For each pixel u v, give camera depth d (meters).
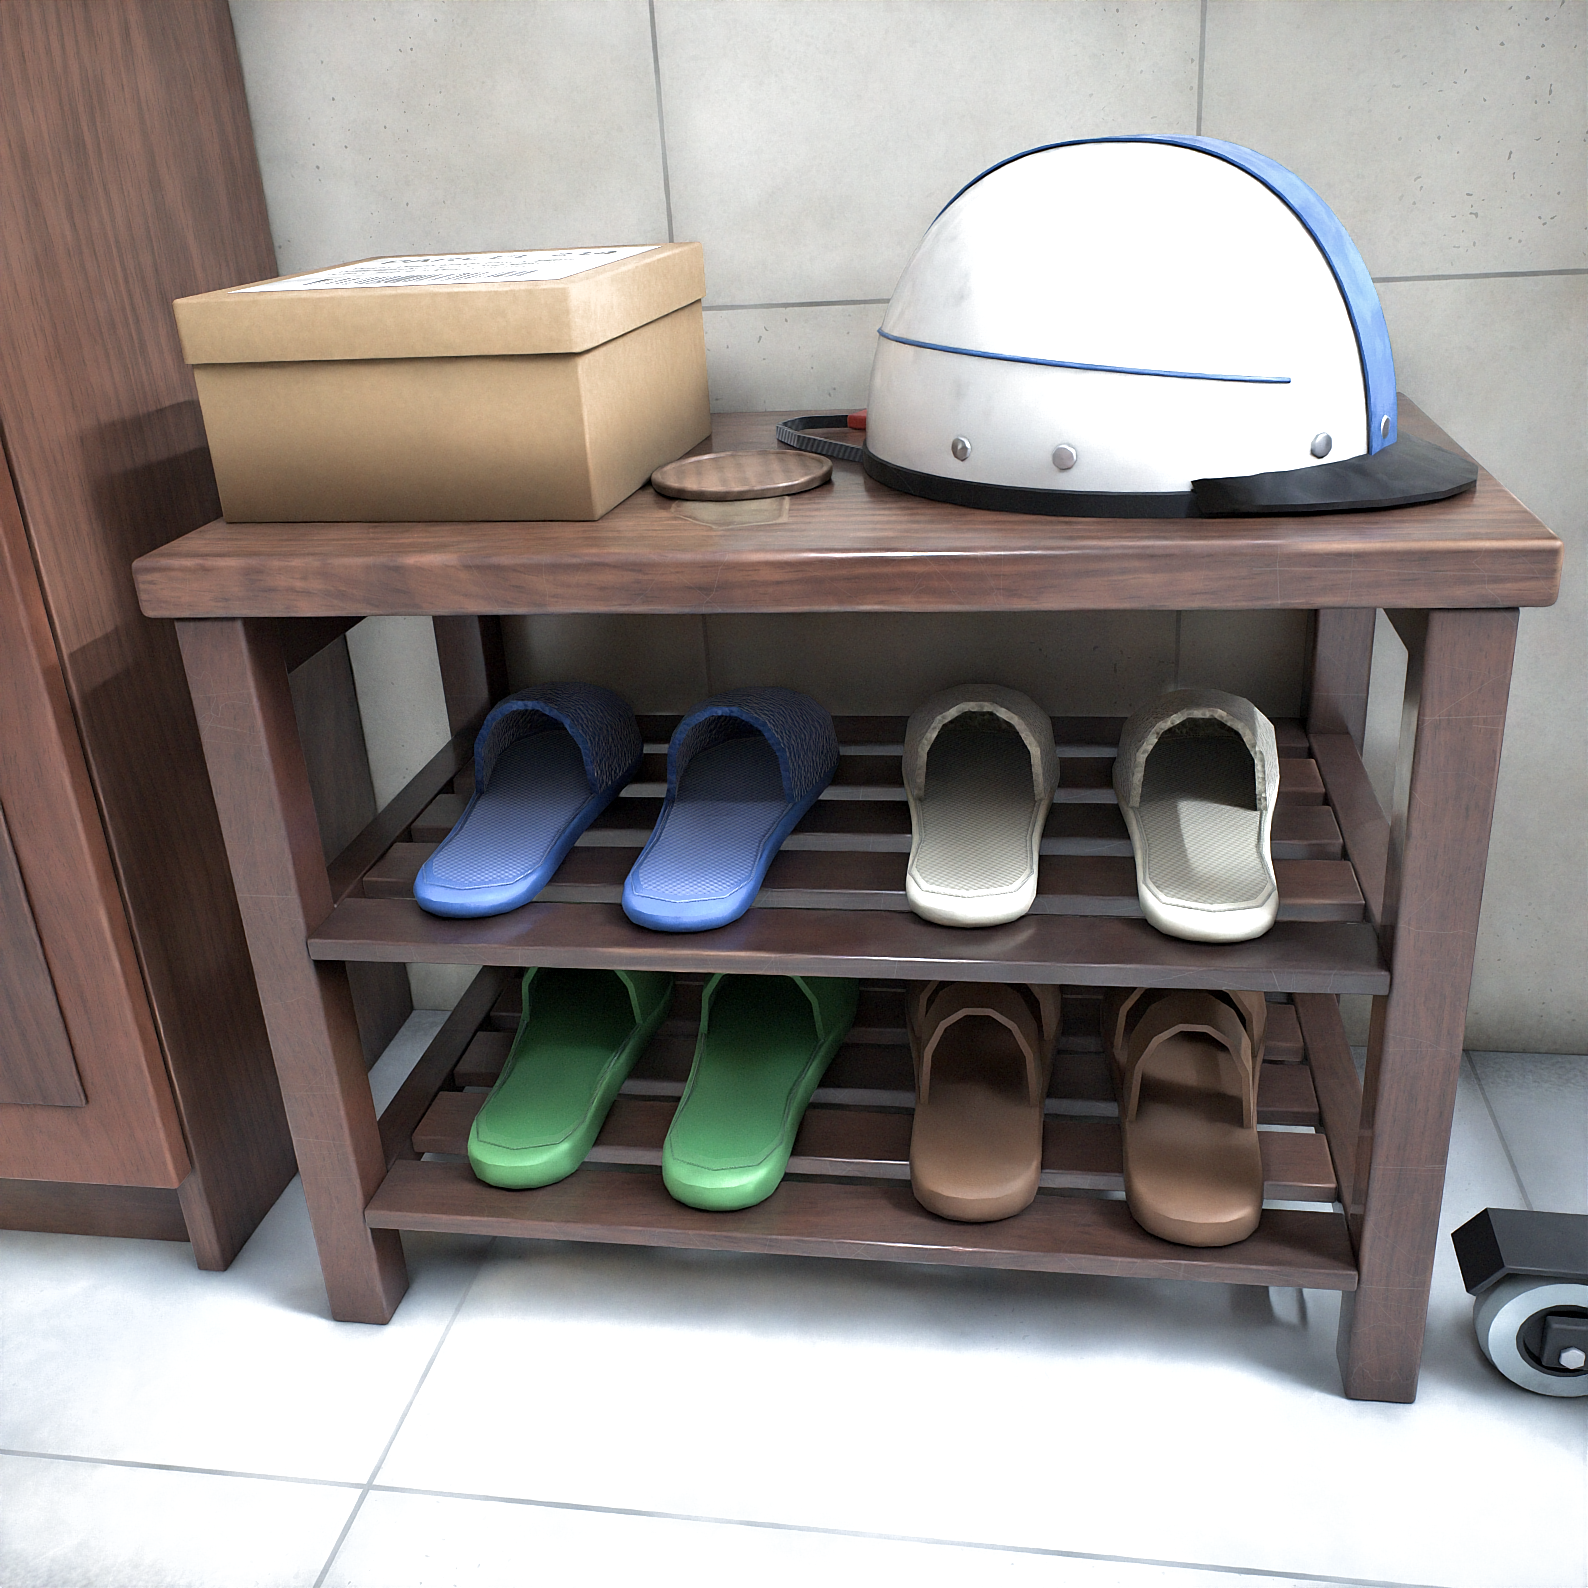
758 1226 0.800
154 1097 0.846
